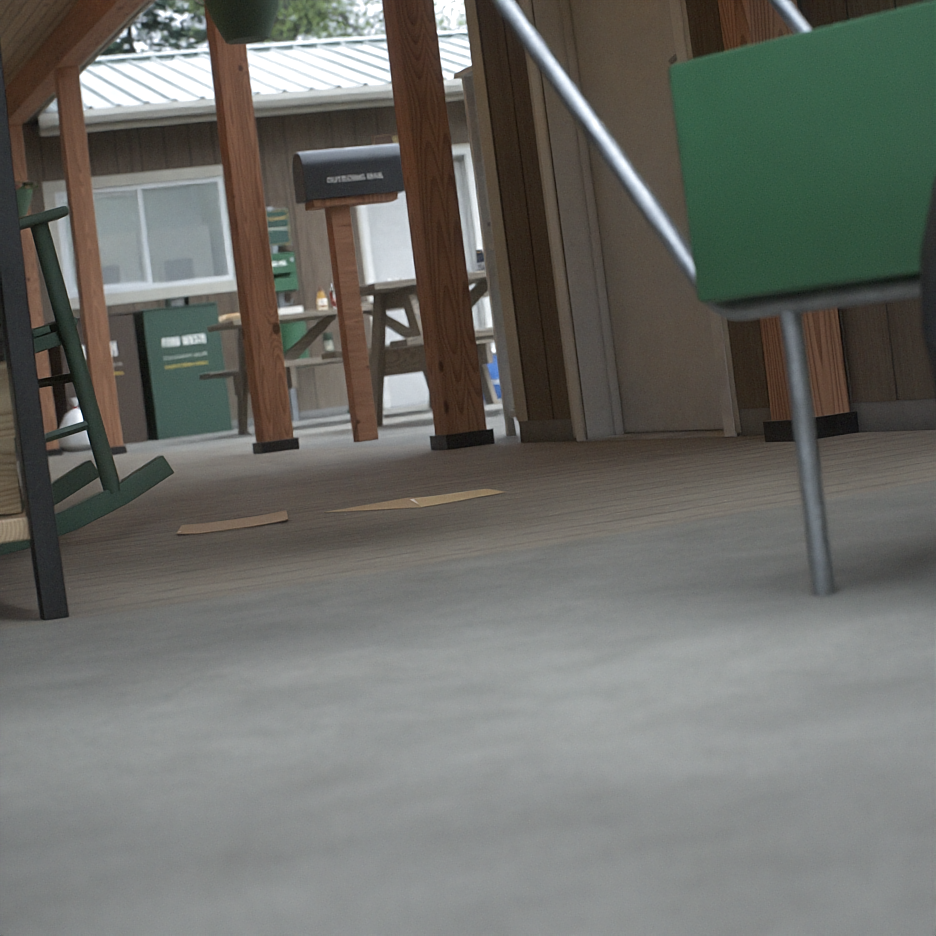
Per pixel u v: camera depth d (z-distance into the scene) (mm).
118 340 16537
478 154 7753
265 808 1378
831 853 1070
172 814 1391
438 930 1019
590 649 1944
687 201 2144
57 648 2486
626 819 1216
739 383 5542
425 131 7208
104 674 2187
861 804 1172
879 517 2845
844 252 2001
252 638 2361
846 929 928
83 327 13130
